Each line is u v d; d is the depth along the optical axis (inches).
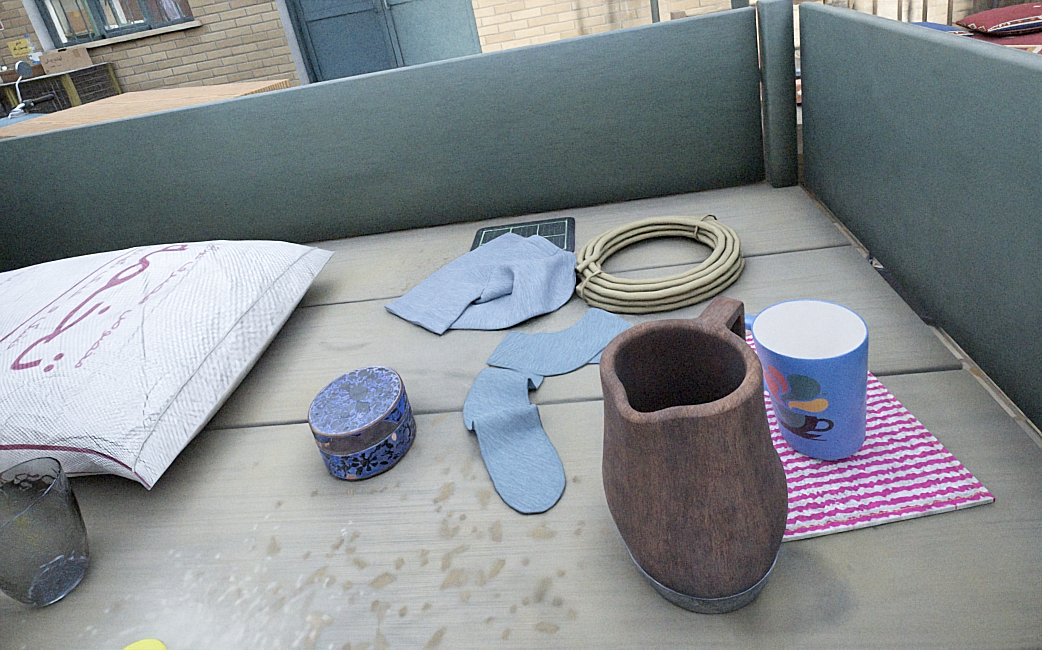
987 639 14.23
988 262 20.25
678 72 38.12
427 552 19.24
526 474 21.25
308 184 43.46
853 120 29.52
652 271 32.70
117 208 45.79
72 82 186.93
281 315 31.45
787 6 35.25
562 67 38.70
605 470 16.32
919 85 22.98
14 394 23.88
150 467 22.06
